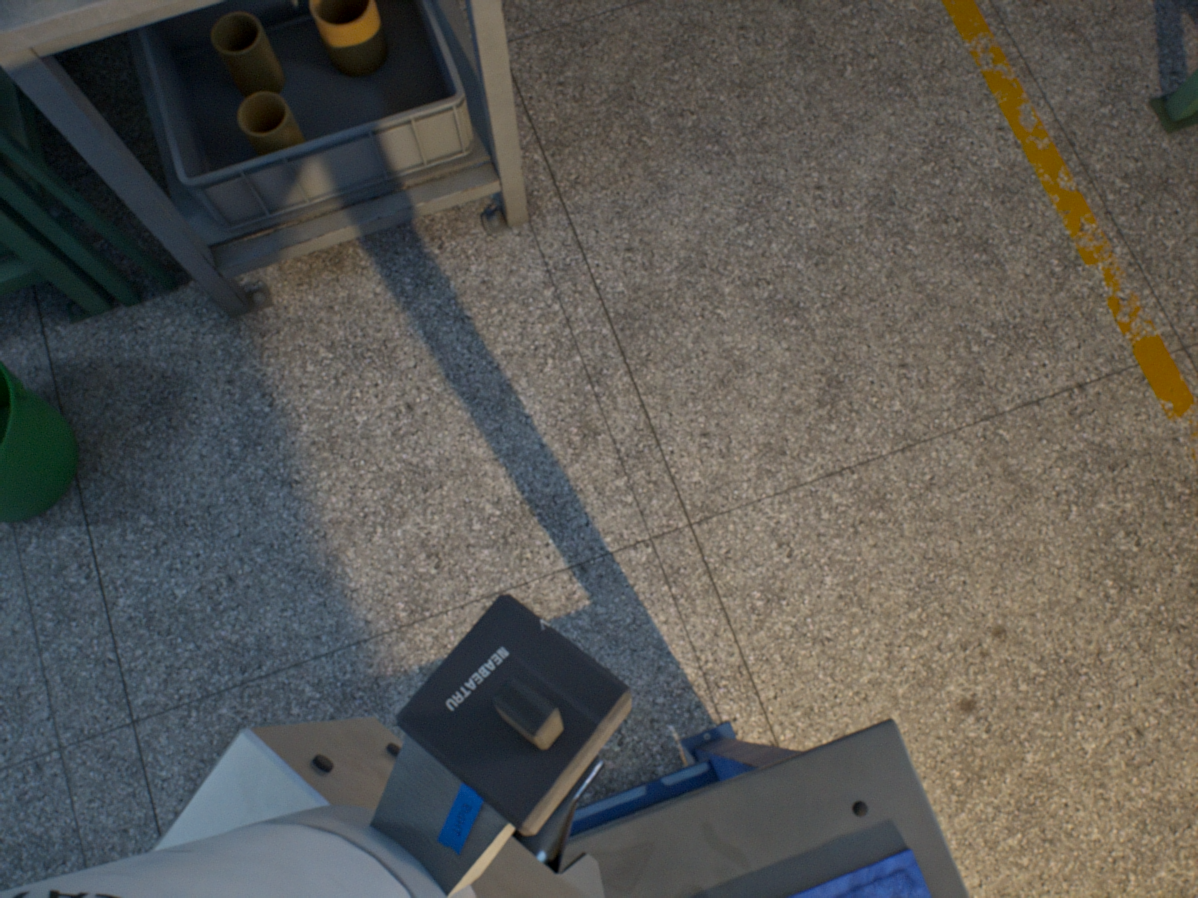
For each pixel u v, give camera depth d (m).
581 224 1.751
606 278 1.724
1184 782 1.503
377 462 1.637
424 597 1.579
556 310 1.708
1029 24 1.861
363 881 0.179
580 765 0.196
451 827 0.197
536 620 0.206
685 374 1.677
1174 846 1.479
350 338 1.695
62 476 1.589
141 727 1.526
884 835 0.688
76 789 1.502
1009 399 1.665
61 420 1.604
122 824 1.489
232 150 1.576
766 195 1.766
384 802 0.204
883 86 1.825
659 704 1.535
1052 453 1.640
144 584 1.584
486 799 0.192
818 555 1.596
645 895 0.678
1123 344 1.691
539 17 1.866
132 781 1.505
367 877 0.181
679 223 1.751
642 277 1.724
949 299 1.713
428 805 0.199
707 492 1.623
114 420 1.657
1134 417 1.656
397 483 1.628
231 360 1.685
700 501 1.619
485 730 0.197
